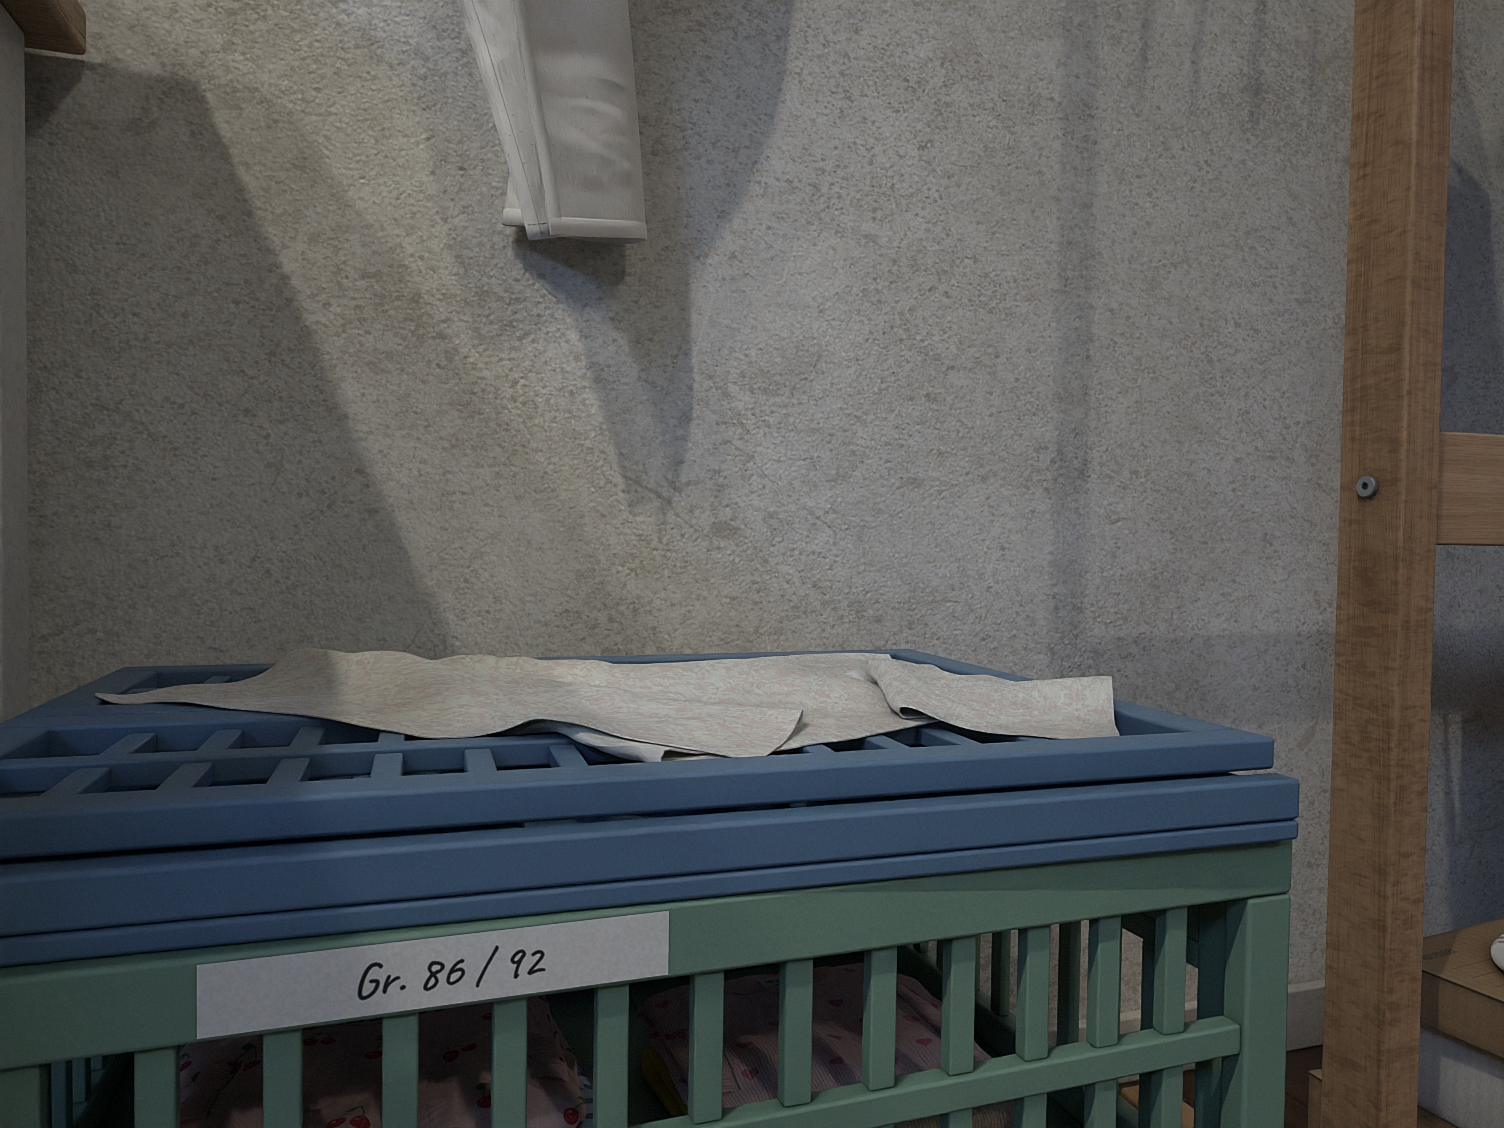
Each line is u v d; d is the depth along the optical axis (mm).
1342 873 643
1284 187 958
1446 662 1045
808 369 810
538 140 621
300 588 696
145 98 657
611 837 313
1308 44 961
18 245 591
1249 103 941
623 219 683
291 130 685
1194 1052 395
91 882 271
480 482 732
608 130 668
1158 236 914
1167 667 932
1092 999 384
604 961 313
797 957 335
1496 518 648
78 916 270
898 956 691
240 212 677
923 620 850
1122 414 907
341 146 695
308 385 693
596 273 753
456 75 717
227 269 675
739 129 785
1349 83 979
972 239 853
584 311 751
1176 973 393
